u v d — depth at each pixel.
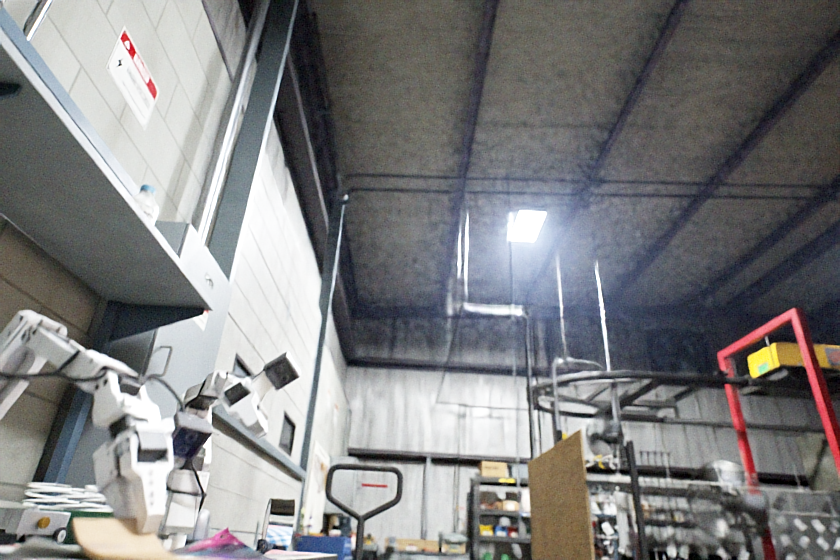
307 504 5.040
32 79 0.802
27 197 1.075
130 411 0.538
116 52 1.568
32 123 0.880
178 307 1.542
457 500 7.988
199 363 1.909
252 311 2.776
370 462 8.466
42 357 0.642
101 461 0.520
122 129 1.620
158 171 1.852
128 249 1.249
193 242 1.797
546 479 3.858
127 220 1.134
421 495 8.271
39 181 1.024
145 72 1.732
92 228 1.171
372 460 8.481
